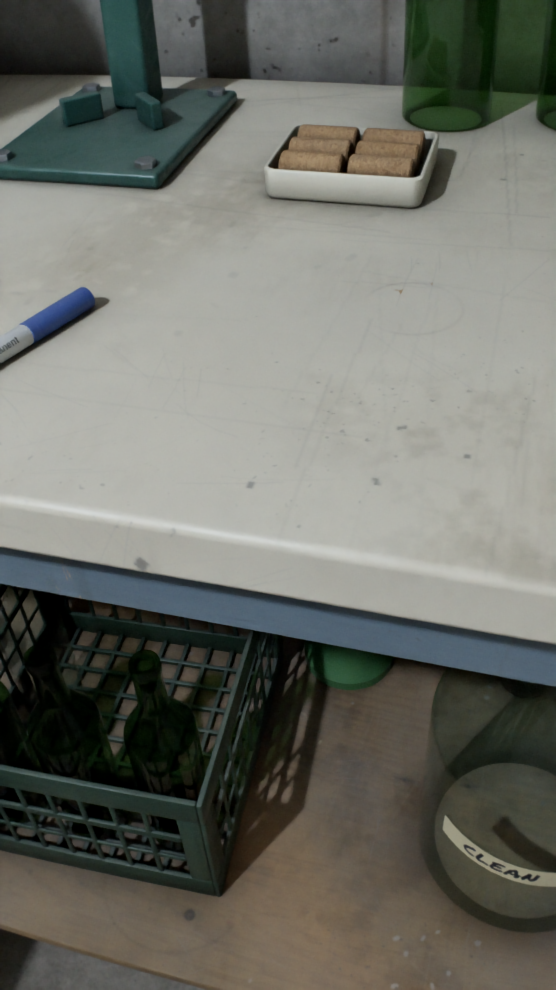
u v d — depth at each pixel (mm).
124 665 1188
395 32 787
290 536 369
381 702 1128
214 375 461
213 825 875
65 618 1224
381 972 881
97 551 400
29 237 593
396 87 799
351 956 895
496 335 479
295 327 494
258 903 942
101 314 513
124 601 503
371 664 1138
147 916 934
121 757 1074
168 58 856
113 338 492
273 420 430
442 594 360
